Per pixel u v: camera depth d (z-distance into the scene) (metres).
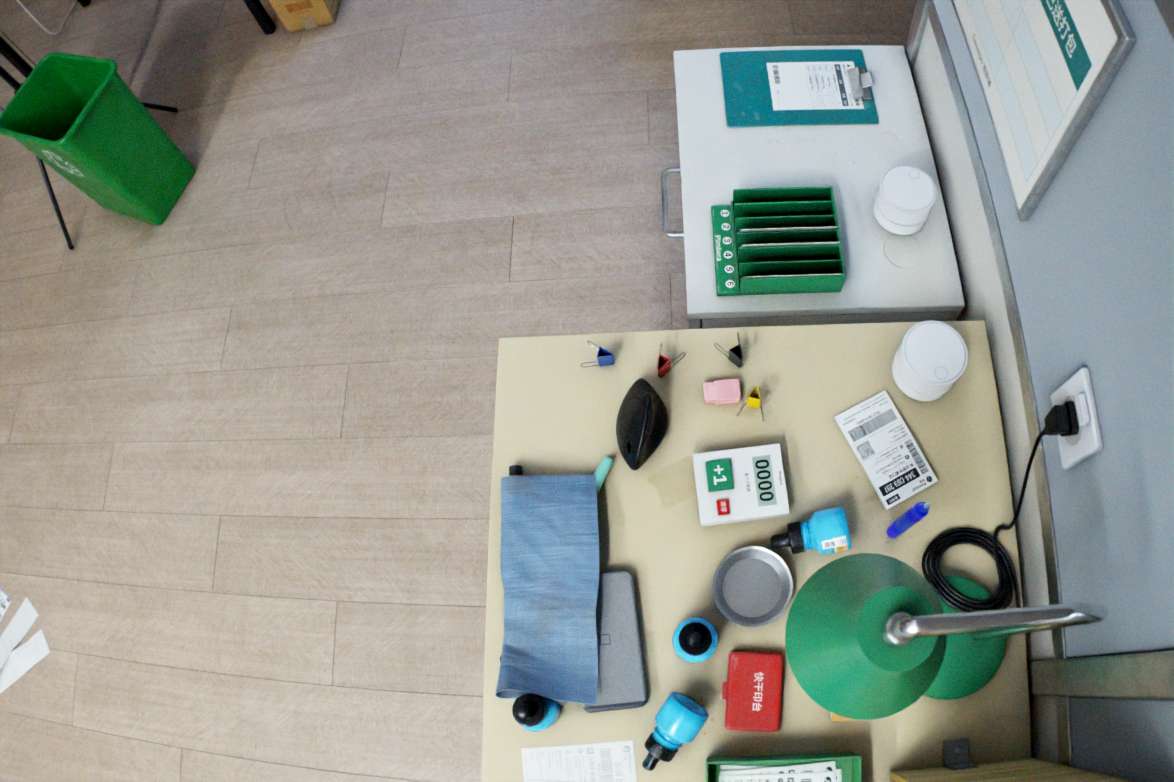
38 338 2.135
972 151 0.951
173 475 1.894
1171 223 0.515
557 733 0.856
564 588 0.887
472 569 1.707
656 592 0.896
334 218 2.088
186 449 1.914
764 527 0.903
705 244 1.106
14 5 2.888
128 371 2.029
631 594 0.883
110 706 1.704
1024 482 0.809
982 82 0.860
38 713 1.721
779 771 0.802
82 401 2.023
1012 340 0.871
